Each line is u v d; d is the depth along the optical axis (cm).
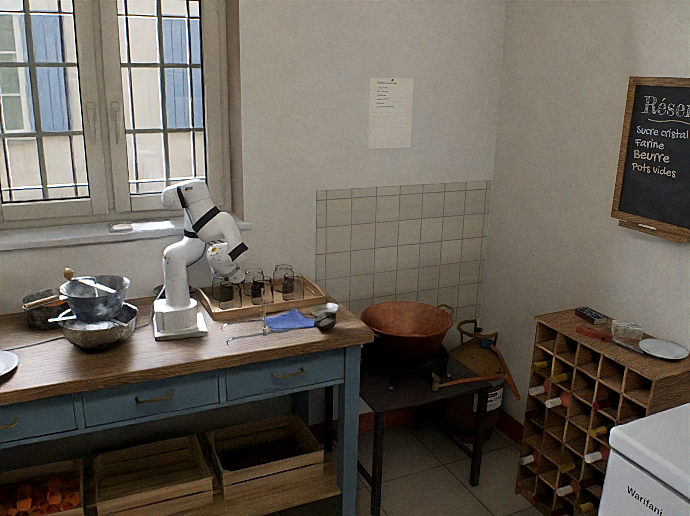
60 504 211.8
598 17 224.4
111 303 185.9
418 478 267.8
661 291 212.3
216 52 240.1
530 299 277.1
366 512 245.8
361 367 262.2
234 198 257.9
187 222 207.4
